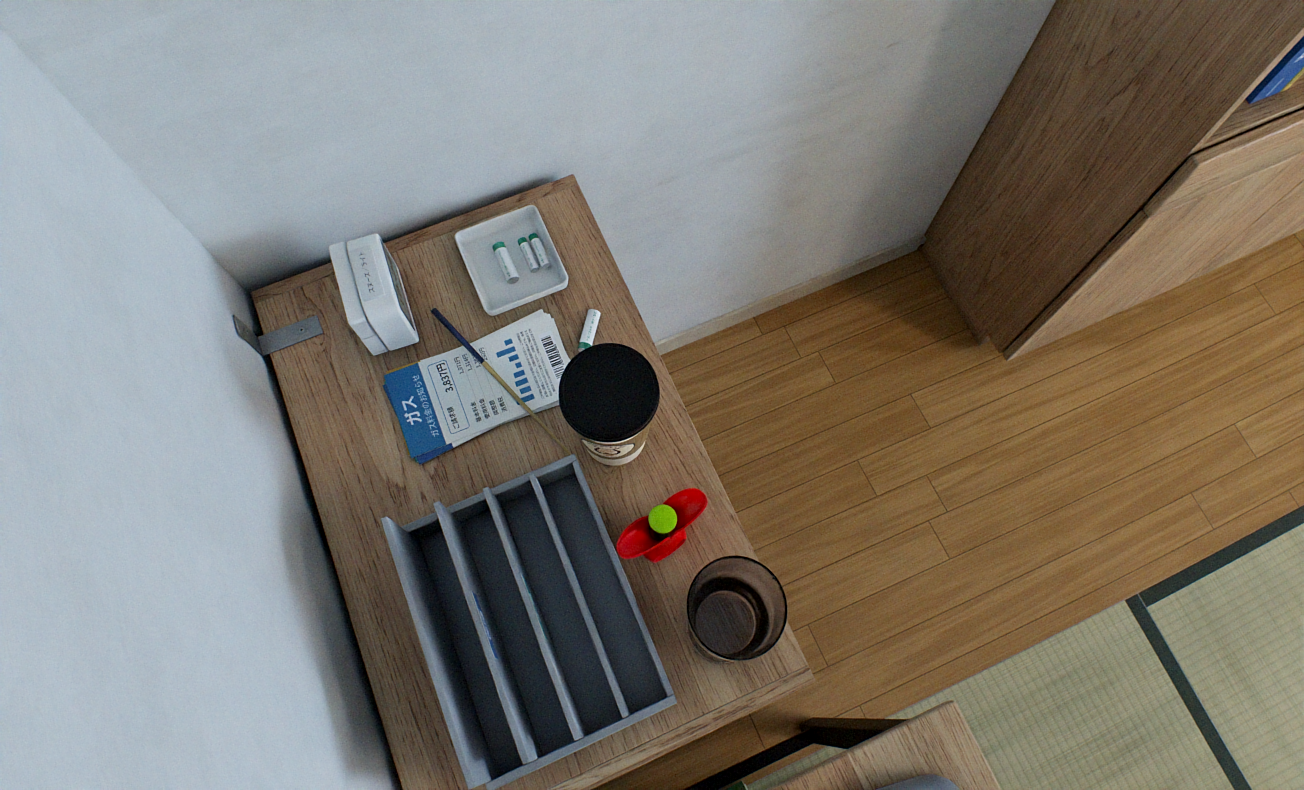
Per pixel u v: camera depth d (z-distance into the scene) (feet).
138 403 2.027
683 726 2.744
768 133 3.914
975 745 2.711
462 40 2.710
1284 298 5.820
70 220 2.047
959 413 5.565
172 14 2.228
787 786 2.679
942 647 5.066
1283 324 5.753
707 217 4.367
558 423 3.100
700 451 3.056
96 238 2.160
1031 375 5.650
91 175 2.286
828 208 4.868
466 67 2.814
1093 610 5.127
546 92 3.071
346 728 2.517
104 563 1.602
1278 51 2.990
